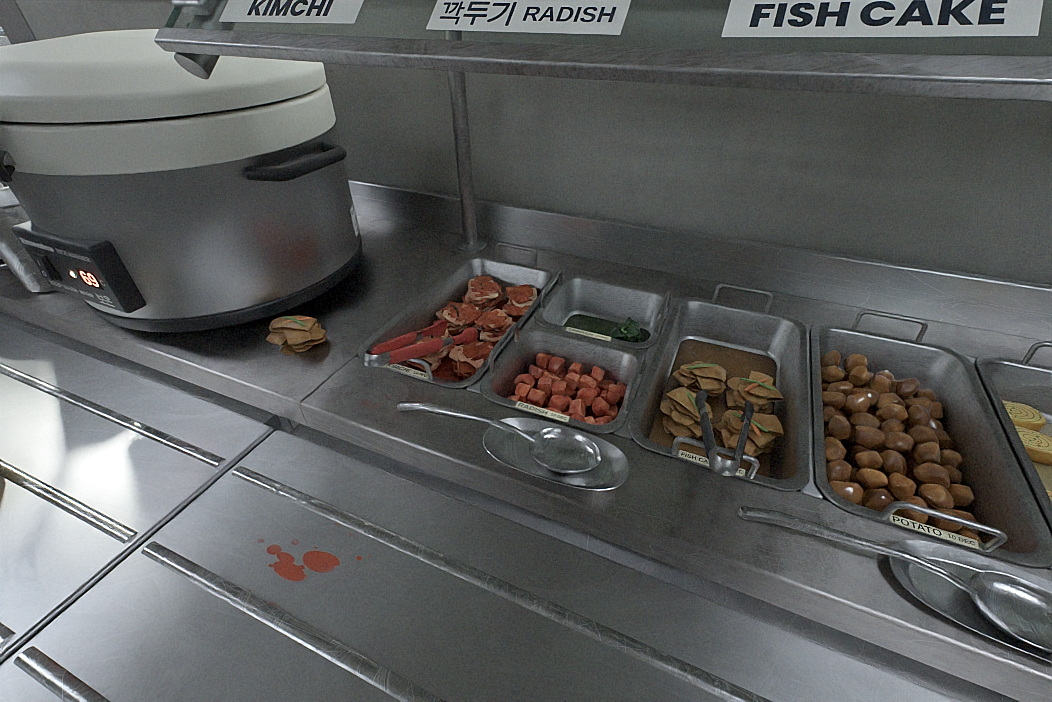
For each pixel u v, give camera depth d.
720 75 0.258
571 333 0.696
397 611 0.445
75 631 0.436
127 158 0.538
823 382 0.671
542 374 0.682
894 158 0.657
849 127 0.657
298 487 0.556
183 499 0.545
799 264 0.751
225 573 0.476
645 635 0.427
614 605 0.448
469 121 0.873
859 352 0.701
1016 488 0.482
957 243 0.681
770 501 0.474
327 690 0.397
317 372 0.637
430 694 0.393
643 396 0.588
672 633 0.429
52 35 1.190
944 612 0.389
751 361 0.743
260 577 0.472
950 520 0.420
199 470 0.577
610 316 0.836
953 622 0.386
